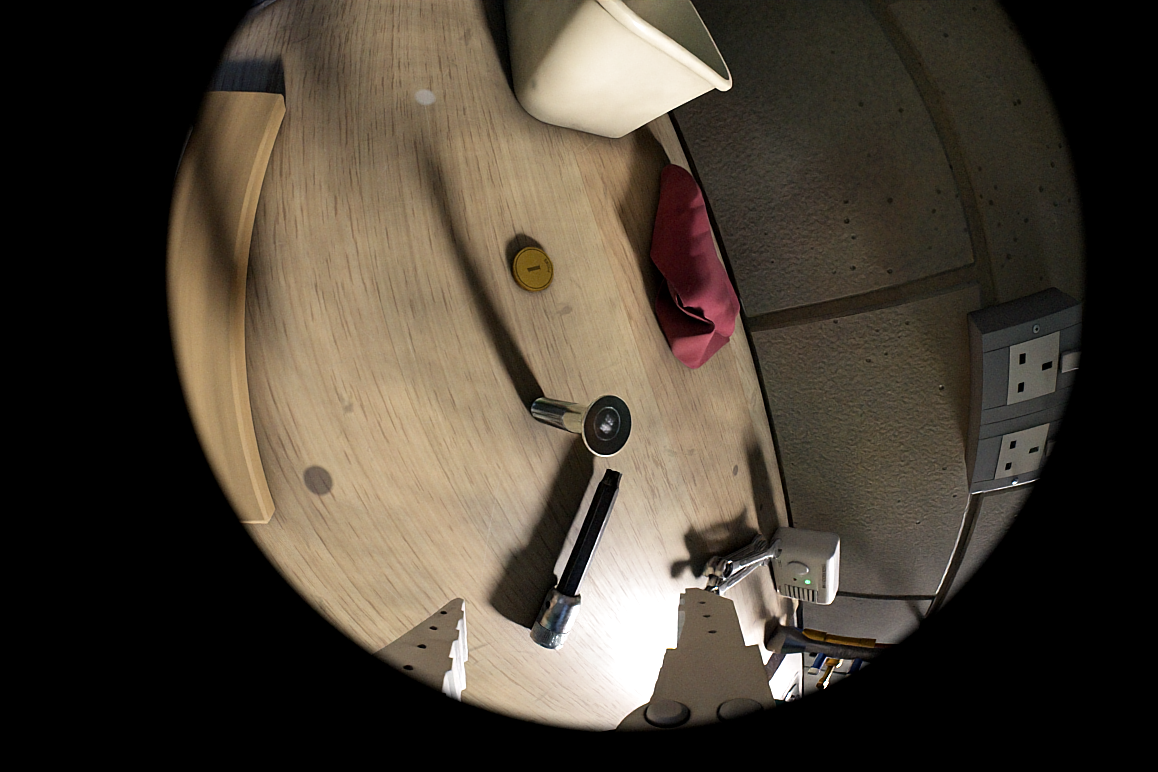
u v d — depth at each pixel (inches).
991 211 4.96
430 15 5.08
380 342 3.63
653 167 9.59
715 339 9.49
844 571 8.95
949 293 6.23
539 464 4.78
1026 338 3.60
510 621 3.19
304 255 3.04
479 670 2.27
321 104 3.35
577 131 7.58
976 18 3.46
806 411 10.07
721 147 10.52
